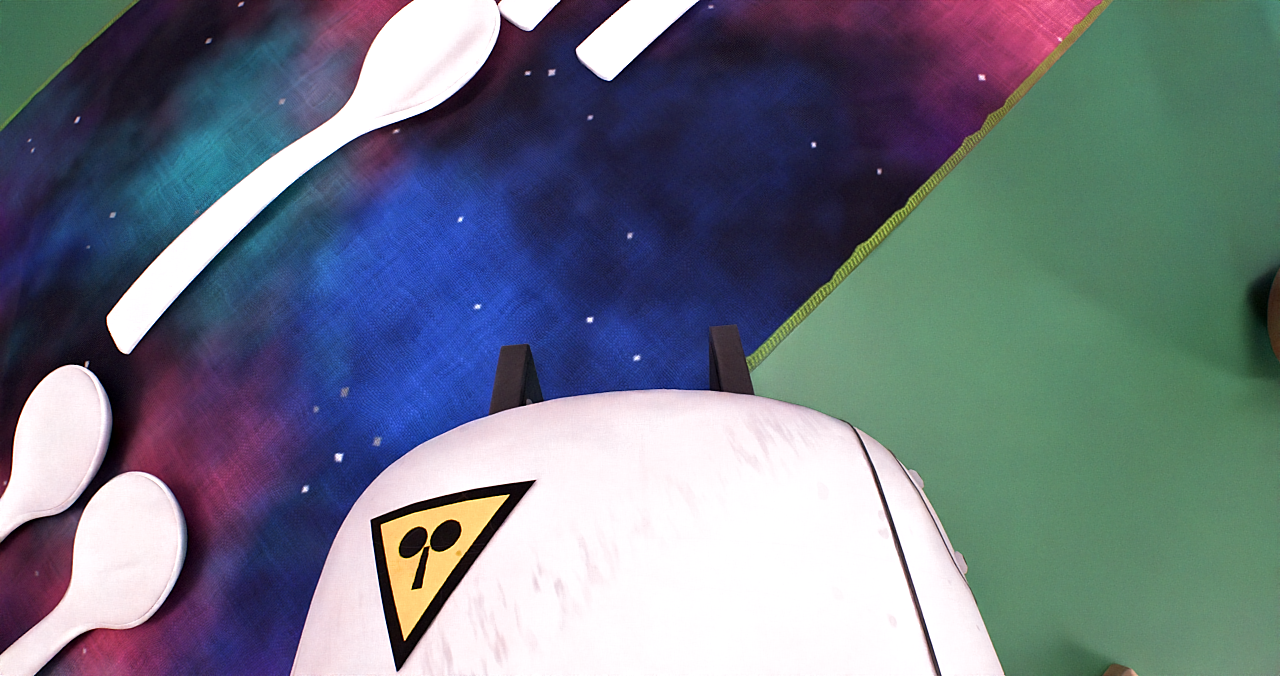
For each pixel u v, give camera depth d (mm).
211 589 185
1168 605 176
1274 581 176
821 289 204
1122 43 228
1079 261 205
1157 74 224
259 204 206
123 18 246
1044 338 199
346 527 64
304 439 197
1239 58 227
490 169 217
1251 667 169
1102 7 231
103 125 231
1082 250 206
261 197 206
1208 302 200
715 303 204
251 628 182
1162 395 193
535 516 52
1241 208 209
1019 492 188
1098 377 195
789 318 202
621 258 208
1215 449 188
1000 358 198
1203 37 229
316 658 51
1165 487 186
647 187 214
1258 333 197
